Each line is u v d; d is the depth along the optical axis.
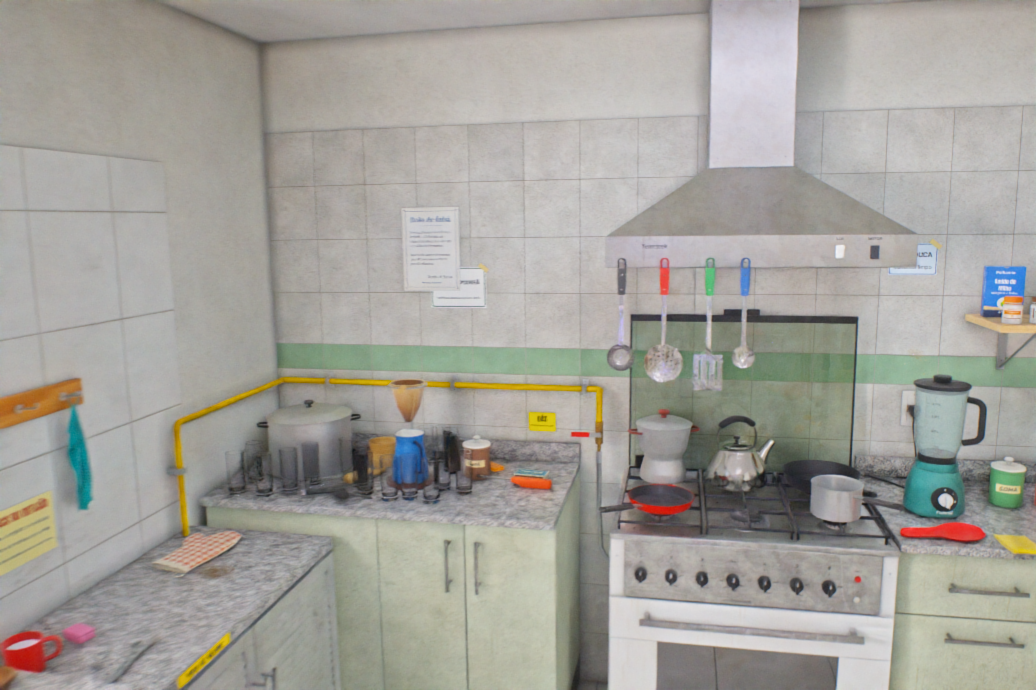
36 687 1.457
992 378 2.564
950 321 2.564
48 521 1.951
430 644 2.490
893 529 2.211
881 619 2.123
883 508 2.374
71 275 2.016
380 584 2.493
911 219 2.541
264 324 2.993
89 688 1.454
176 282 2.459
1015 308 2.271
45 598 1.945
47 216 1.932
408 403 2.602
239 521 2.565
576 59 2.688
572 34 2.678
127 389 2.234
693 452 2.808
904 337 2.602
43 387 1.912
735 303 2.698
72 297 2.021
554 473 2.761
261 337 2.973
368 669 2.552
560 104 2.723
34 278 1.897
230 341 2.766
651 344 2.779
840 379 2.665
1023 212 2.469
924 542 2.117
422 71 2.804
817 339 2.660
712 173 2.388
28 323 1.882
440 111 2.813
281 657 2.133
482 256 2.856
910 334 2.596
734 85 2.360
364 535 2.478
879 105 2.516
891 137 2.516
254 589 2.076
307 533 2.519
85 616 1.933
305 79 2.898
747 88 2.354
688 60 2.615
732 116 2.375
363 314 2.986
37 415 1.892
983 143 2.463
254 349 2.925
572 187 2.751
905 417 2.632
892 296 2.590
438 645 2.485
